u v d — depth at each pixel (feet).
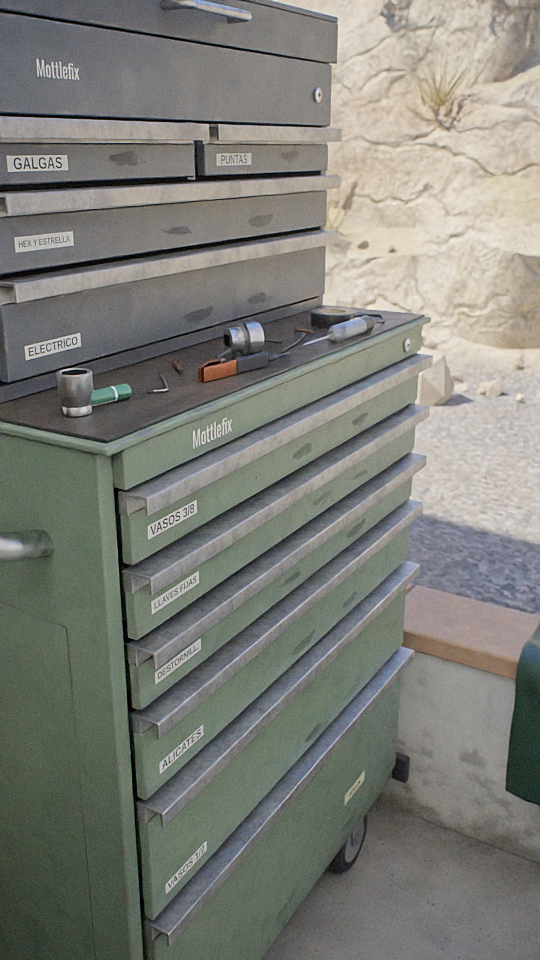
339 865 5.017
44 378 2.894
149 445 2.567
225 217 3.525
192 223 3.350
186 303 3.408
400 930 4.800
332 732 4.093
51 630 2.758
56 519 2.601
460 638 5.091
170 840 3.069
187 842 3.172
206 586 2.971
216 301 3.576
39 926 3.310
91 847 2.996
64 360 2.901
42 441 2.517
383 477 4.086
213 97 3.311
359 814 4.800
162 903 3.099
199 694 2.930
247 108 3.508
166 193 3.087
